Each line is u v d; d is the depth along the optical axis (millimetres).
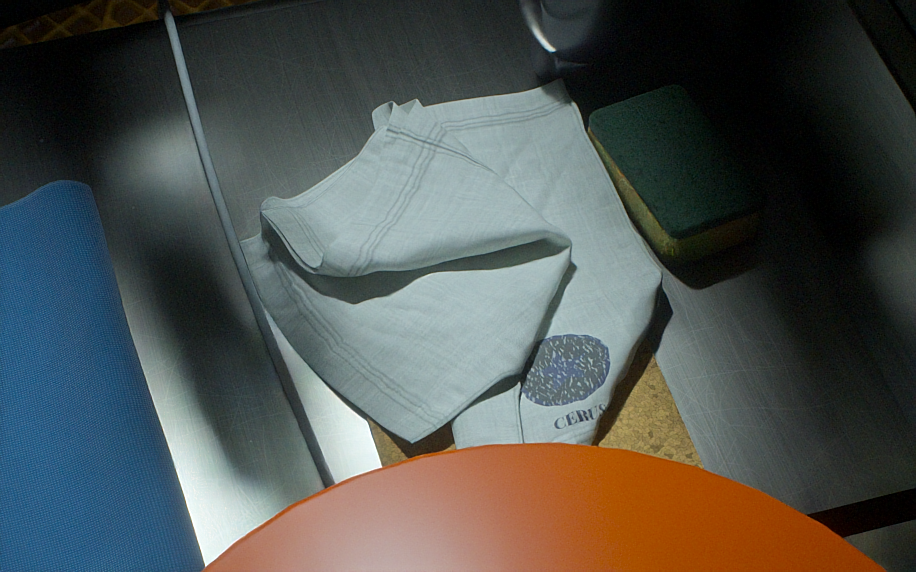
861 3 800
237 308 886
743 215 888
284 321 877
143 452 817
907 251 804
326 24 1005
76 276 876
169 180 935
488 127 955
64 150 948
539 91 967
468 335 852
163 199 928
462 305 866
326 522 525
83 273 877
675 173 896
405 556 514
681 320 883
